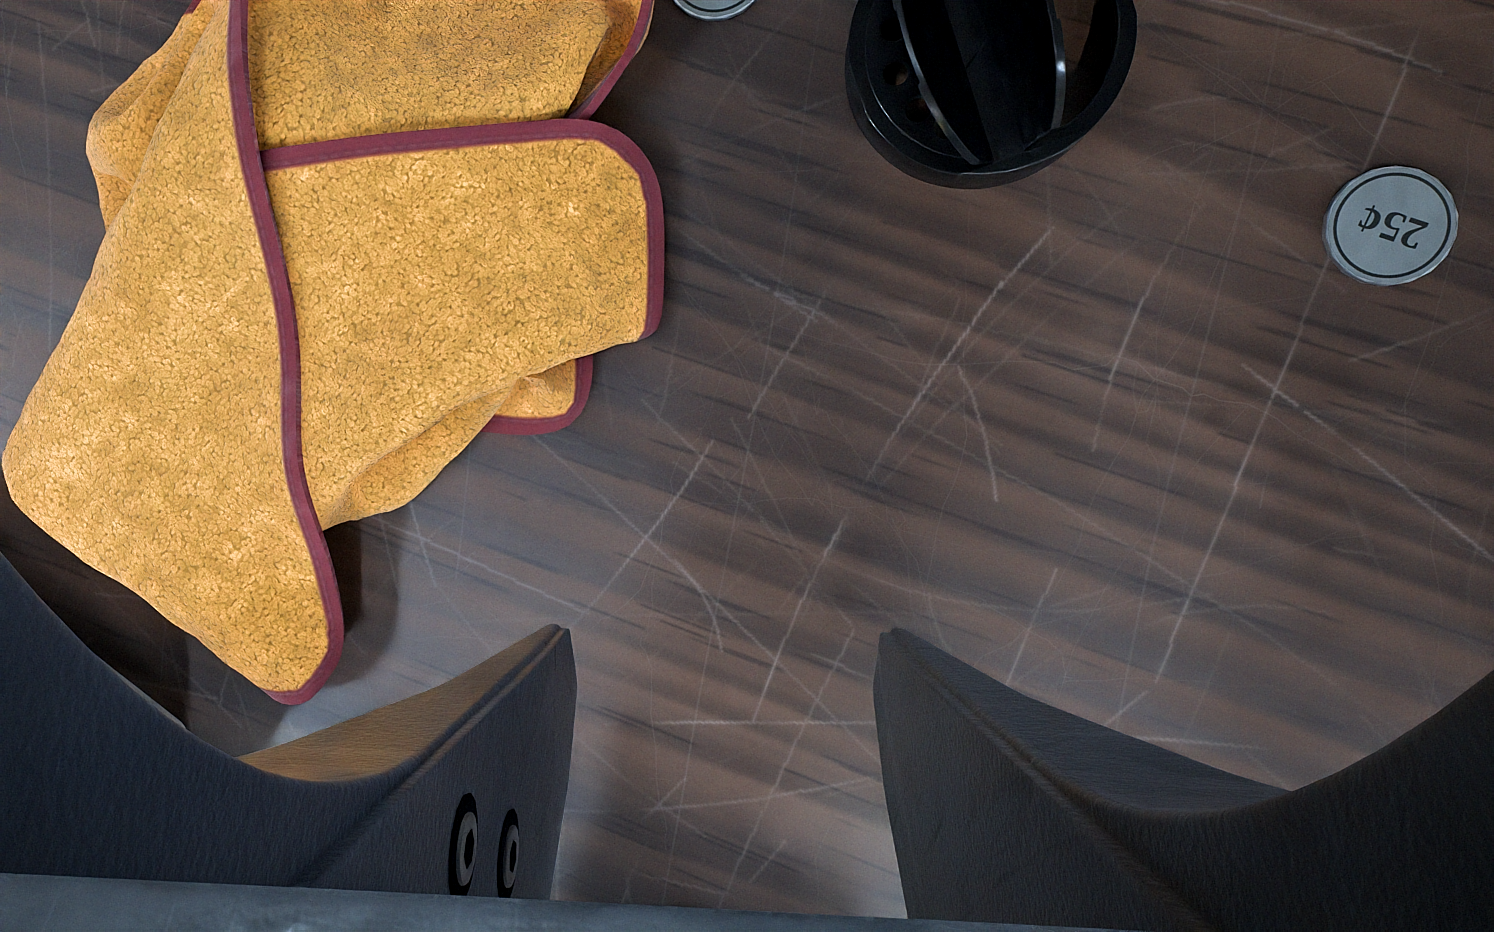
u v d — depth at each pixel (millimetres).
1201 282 262
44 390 302
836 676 284
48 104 319
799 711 286
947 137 245
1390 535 257
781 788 288
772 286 282
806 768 286
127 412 295
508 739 108
